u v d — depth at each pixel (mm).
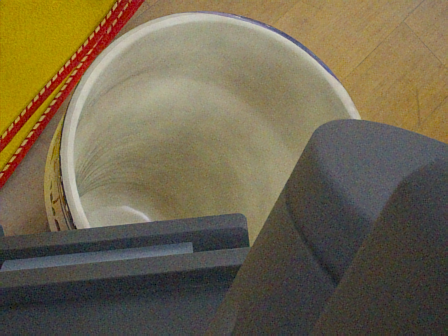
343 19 420
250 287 78
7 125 342
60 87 355
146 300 164
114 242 182
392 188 75
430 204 54
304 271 70
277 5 409
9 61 349
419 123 419
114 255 180
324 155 75
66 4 359
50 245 182
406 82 423
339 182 70
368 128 92
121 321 158
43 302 167
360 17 424
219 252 171
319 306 67
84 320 159
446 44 438
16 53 351
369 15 426
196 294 164
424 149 96
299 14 412
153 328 154
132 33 229
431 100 426
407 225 55
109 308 162
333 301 61
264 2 407
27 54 352
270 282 74
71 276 168
